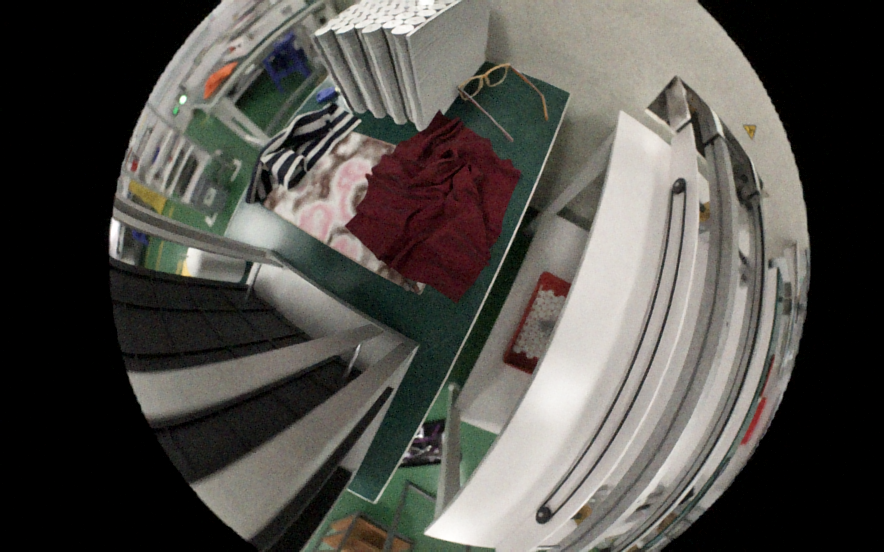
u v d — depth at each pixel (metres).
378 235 0.361
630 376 0.269
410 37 0.194
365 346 0.313
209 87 0.459
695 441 0.247
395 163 0.358
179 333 0.109
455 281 0.329
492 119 0.359
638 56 0.245
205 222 1.178
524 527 0.226
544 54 0.364
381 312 0.345
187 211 1.206
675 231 0.290
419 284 0.350
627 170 0.338
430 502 0.906
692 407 0.174
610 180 0.334
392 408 0.321
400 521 0.869
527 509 0.250
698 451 0.185
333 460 0.129
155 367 0.051
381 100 0.362
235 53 0.476
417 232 0.358
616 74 0.316
